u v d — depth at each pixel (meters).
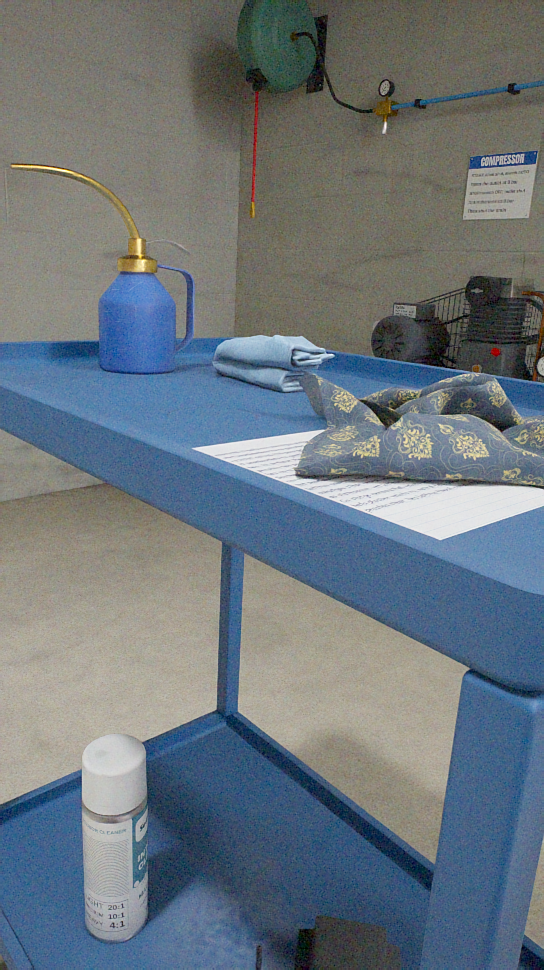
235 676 1.041
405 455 0.357
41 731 1.407
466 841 0.221
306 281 2.970
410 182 2.532
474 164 2.341
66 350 0.758
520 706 0.199
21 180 2.505
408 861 0.819
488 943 0.221
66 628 1.812
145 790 0.694
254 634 1.830
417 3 2.399
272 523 0.269
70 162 2.612
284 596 2.057
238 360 0.688
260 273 3.162
